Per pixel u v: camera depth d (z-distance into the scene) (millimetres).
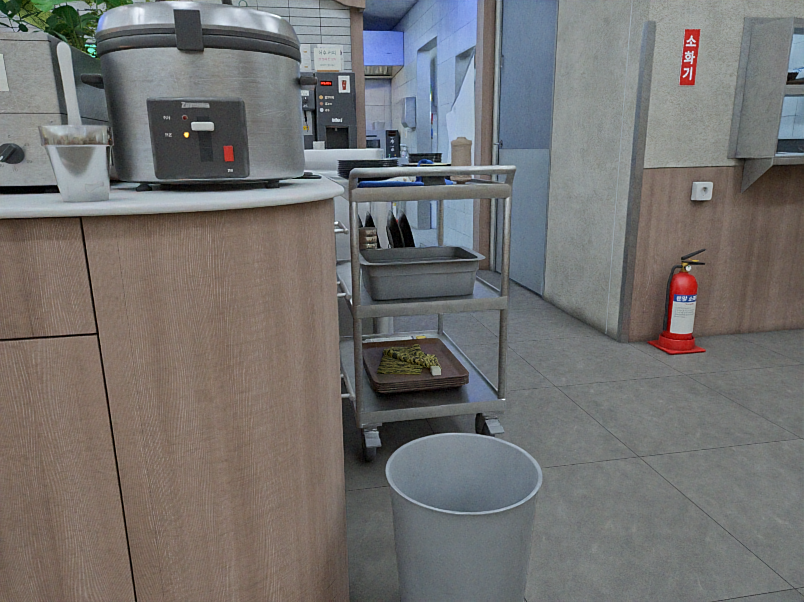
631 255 2914
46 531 862
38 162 986
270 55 1016
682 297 2817
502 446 1224
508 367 2708
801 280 3137
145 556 900
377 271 1796
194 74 957
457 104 5182
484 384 2043
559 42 3478
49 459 837
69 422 830
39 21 1465
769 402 2303
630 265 2926
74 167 798
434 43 6481
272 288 906
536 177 3920
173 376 846
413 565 1075
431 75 7463
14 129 968
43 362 804
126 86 980
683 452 1936
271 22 1013
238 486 928
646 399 2344
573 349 2937
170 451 870
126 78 976
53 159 798
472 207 5250
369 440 1797
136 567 902
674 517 1599
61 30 1390
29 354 798
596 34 3078
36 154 982
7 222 755
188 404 863
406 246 2294
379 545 1501
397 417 1824
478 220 4818
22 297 779
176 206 778
